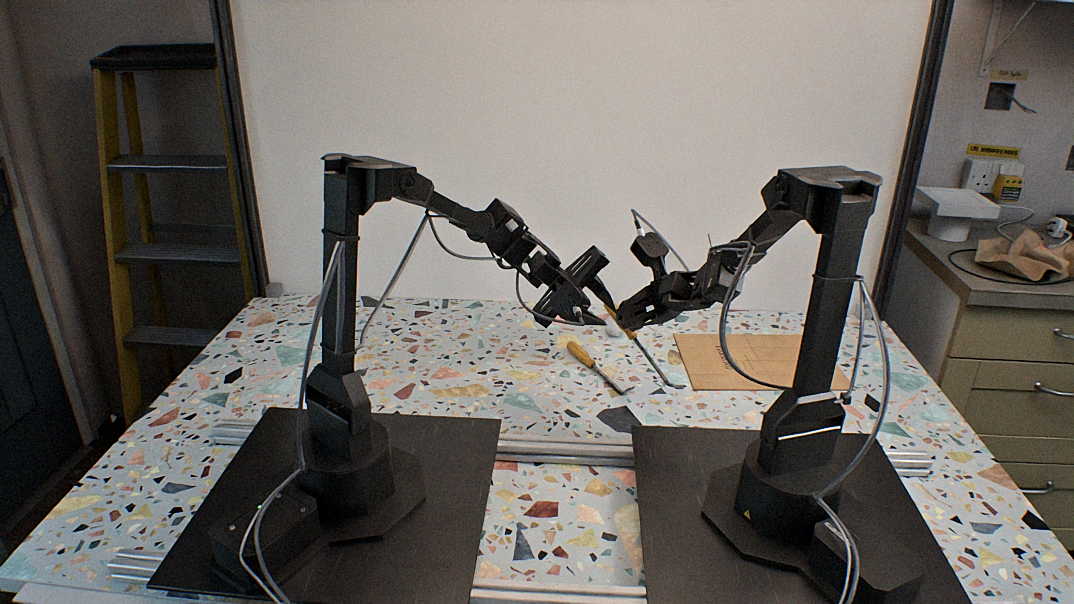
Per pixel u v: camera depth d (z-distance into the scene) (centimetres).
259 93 142.4
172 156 195.0
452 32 134.9
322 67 139.4
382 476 90.8
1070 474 168.4
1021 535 92.2
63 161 212.1
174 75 197.2
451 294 159.1
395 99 141.2
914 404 121.8
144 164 190.9
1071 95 174.9
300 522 82.7
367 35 136.2
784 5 128.5
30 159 207.2
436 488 96.3
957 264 161.3
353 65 138.8
